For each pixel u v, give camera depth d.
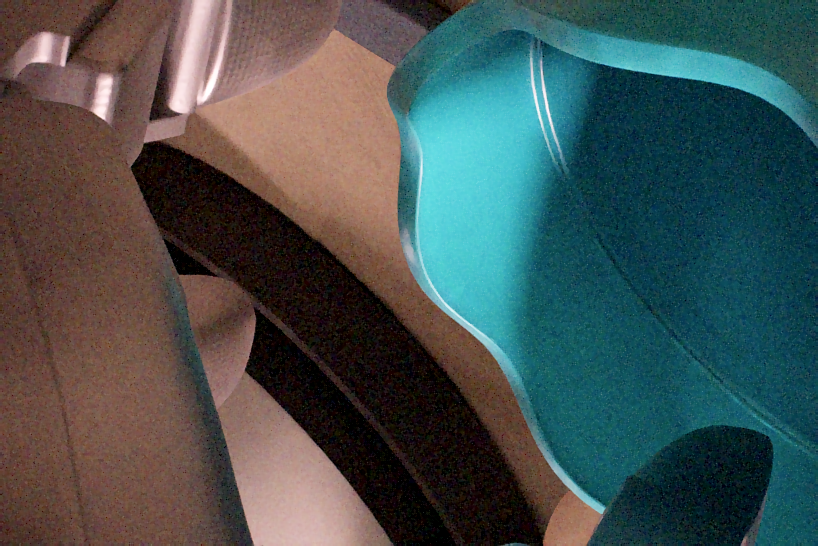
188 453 0.168
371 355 0.484
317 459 0.487
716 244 0.278
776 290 0.279
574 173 0.268
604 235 0.272
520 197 0.264
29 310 0.170
